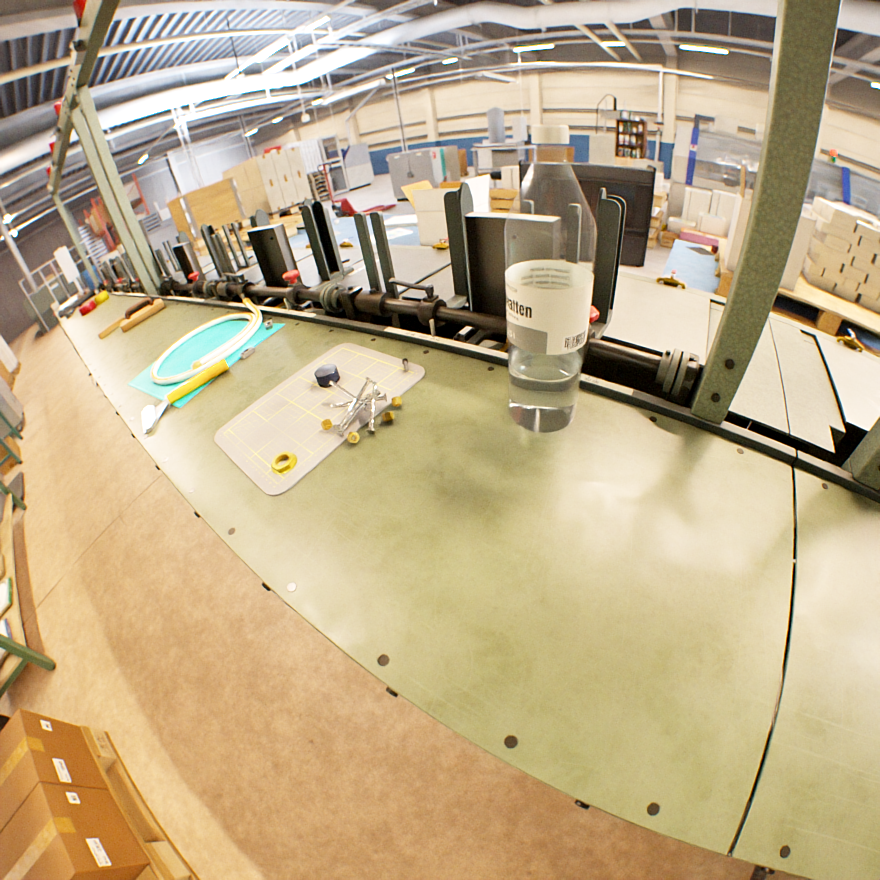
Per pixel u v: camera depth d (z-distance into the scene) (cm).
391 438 46.5
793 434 39.3
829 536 28.7
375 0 389.7
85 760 64.2
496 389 51.0
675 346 55.1
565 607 29.7
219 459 47.9
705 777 18.1
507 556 33.8
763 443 37.5
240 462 46.5
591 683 25.1
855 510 29.8
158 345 86.2
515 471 40.7
